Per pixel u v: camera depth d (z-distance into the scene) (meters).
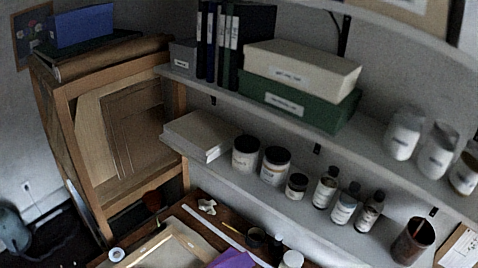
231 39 0.639
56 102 0.673
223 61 0.696
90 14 0.907
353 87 0.632
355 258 0.641
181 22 1.006
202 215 1.266
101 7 0.929
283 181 0.859
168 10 1.022
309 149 0.880
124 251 1.042
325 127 0.576
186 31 1.012
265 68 0.617
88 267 0.937
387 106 0.629
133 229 1.480
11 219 1.514
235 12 0.591
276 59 0.581
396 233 0.700
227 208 1.316
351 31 0.603
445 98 0.491
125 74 0.856
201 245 1.122
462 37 0.271
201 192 1.393
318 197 0.756
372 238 0.689
